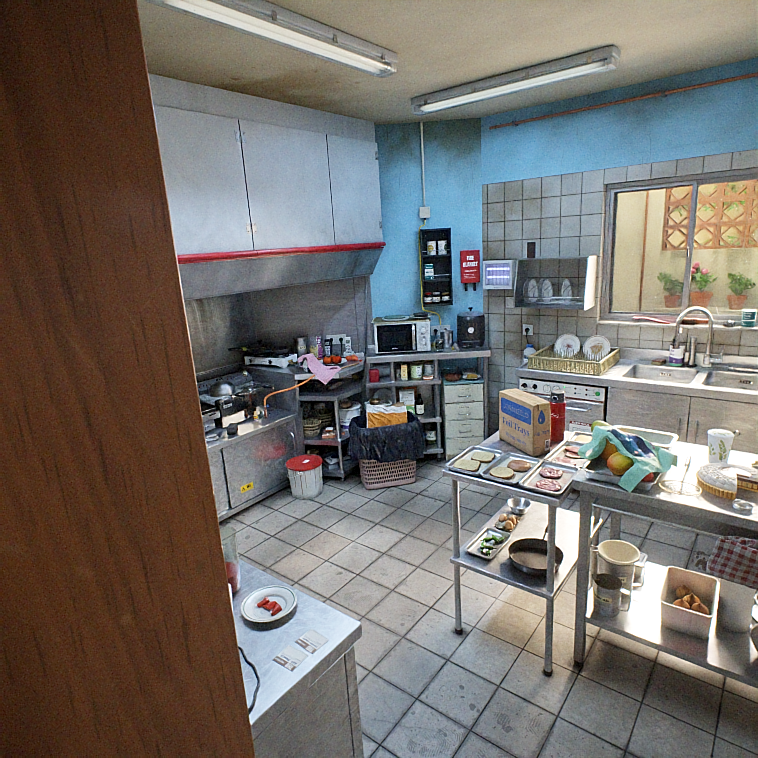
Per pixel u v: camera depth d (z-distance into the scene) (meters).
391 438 3.855
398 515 3.607
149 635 0.245
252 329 4.529
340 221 3.797
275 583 1.519
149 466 0.235
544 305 4.001
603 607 2.169
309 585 2.922
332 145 3.649
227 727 0.289
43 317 0.195
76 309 0.204
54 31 0.188
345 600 2.780
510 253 4.195
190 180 2.839
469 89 3.138
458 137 4.120
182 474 0.249
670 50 2.783
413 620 2.602
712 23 2.440
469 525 3.426
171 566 0.250
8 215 0.183
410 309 4.480
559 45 2.602
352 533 3.419
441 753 1.922
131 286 0.220
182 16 2.023
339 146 3.704
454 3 2.061
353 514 3.658
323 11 2.058
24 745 0.207
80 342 0.206
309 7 2.016
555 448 2.382
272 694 1.141
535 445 2.340
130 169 0.214
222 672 0.282
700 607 2.094
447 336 4.342
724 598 2.055
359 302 4.474
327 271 3.857
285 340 4.574
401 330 4.195
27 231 0.188
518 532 2.558
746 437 2.957
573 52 2.718
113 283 0.214
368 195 4.008
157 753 0.255
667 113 3.327
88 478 0.215
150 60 2.456
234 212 3.081
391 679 2.260
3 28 0.176
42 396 0.198
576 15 2.251
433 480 4.096
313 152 3.517
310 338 4.565
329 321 4.522
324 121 3.591
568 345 3.933
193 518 0.257
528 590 2.161
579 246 3.853
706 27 2.486
